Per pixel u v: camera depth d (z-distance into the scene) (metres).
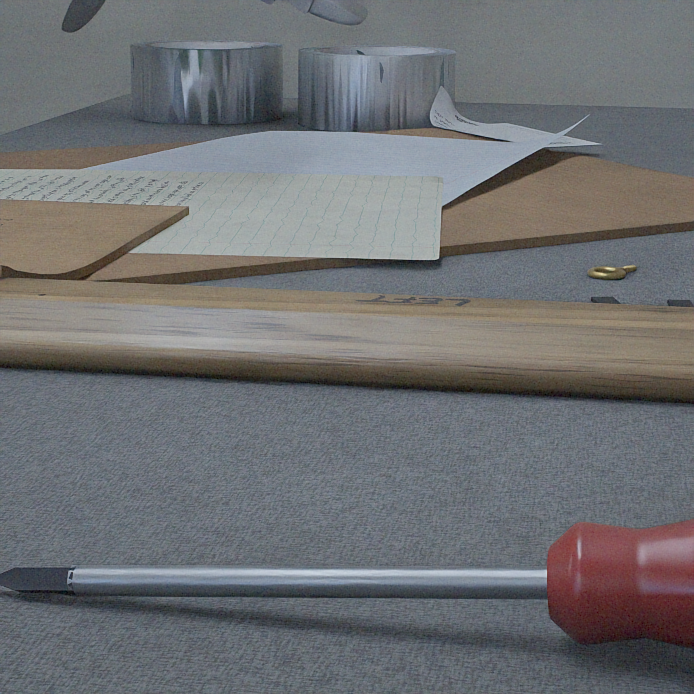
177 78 1.047
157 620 0.292
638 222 0.682
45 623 0.290
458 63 1.315
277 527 0.338
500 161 0.852
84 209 0.678
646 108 1.180
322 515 0.345
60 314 0.460
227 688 0.266
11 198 0.724
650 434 0.404
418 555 0.324
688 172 0.859
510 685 0.268
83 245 0.600
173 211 0.675
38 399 0.429
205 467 0.376
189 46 1.125
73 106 1.374
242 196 0.734
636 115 1.133
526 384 0.433
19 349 0.454
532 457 0.385
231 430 0.404
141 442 0.394
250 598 0.302
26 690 0.264
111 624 0.290
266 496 0.357
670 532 0.271
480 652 0.280
